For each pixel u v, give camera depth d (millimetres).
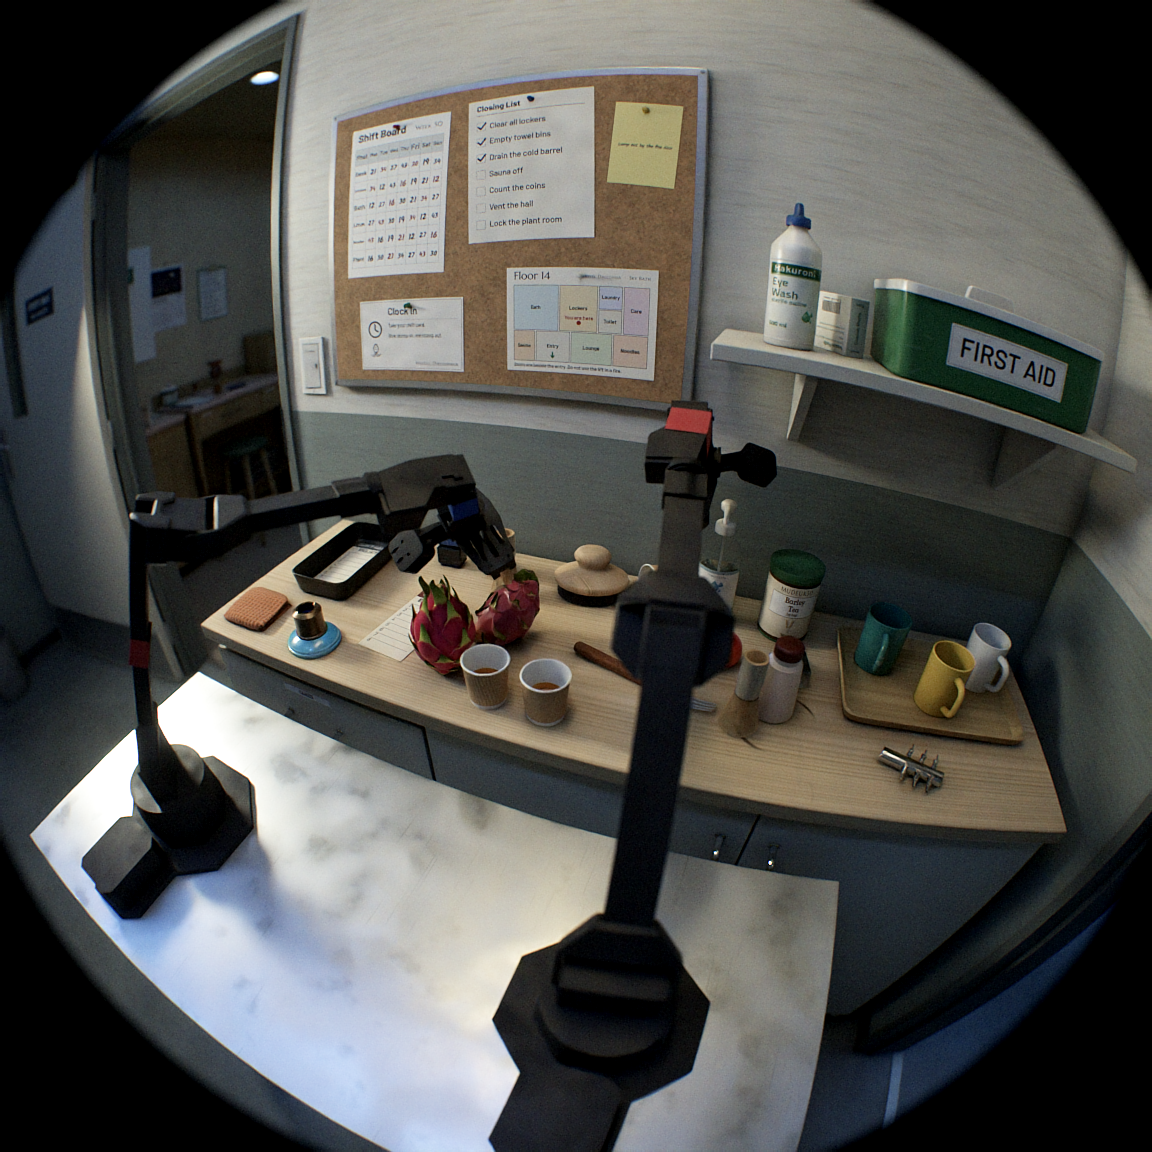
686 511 565
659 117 617
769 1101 332
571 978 366
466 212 773
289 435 1112
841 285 677
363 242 844
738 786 605
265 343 2823
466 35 615
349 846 601
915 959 699
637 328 792
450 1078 362
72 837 490
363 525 1074
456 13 591
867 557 855
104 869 427
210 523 2590
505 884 579
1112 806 430
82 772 1349
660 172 663
